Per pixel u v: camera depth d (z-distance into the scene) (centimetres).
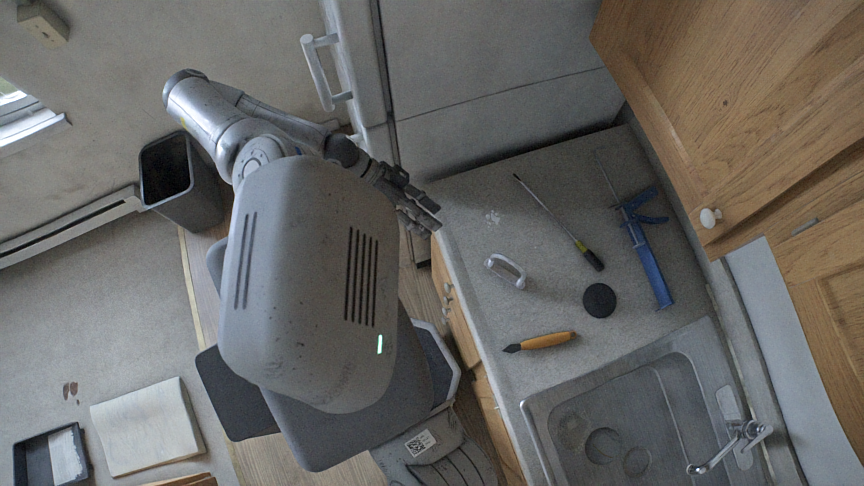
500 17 76.8
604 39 74.7
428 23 72.9
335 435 46.4
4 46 112.3
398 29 72.0
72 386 189.1
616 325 112.2
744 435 94.9
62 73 129.1
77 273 207.6
